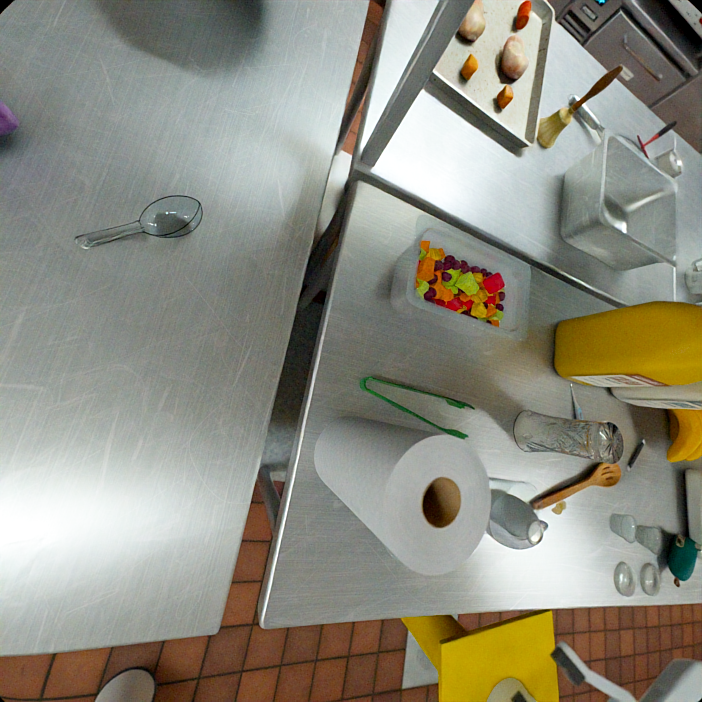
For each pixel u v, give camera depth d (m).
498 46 0.744
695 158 1.114
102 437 0.360
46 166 0.371
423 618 0.839
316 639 1.266
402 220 0.574
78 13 0.404
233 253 0.444
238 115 0.471
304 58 0.530
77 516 0.344
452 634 0.769
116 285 0.383
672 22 1.792
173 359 0.398
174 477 0.383
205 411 0.406
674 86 1.945
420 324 0.562
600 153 0.707
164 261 0.407
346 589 0.452
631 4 1.631
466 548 0.272
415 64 0.391
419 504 0.258
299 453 0.448
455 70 0.676
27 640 0.320
